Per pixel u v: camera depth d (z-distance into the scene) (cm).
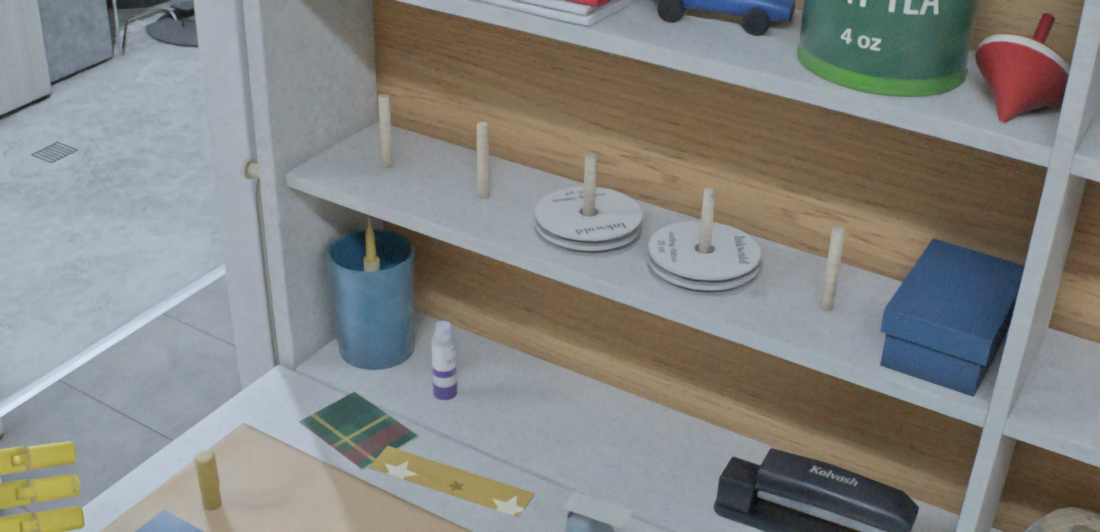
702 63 75.7
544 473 97.9
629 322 103.8
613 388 107.7
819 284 87.9
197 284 285.7
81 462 231.0
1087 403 76.6
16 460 71.6
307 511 93.0
